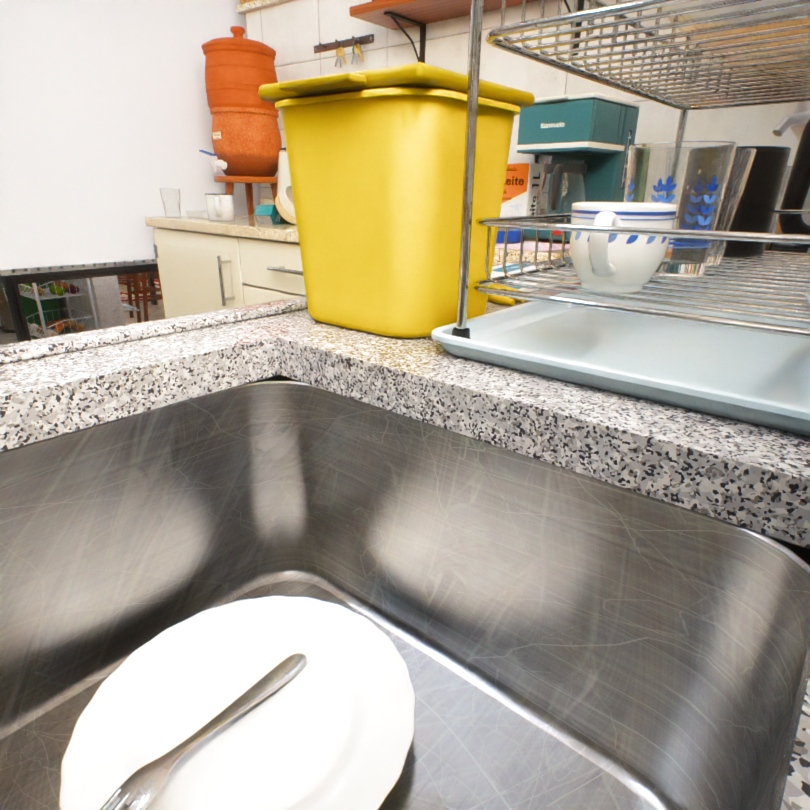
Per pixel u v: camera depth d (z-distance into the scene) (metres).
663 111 1.307
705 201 0.393
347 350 0.407
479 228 0.448
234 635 0.392
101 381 0.347
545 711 0.349
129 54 1.937
